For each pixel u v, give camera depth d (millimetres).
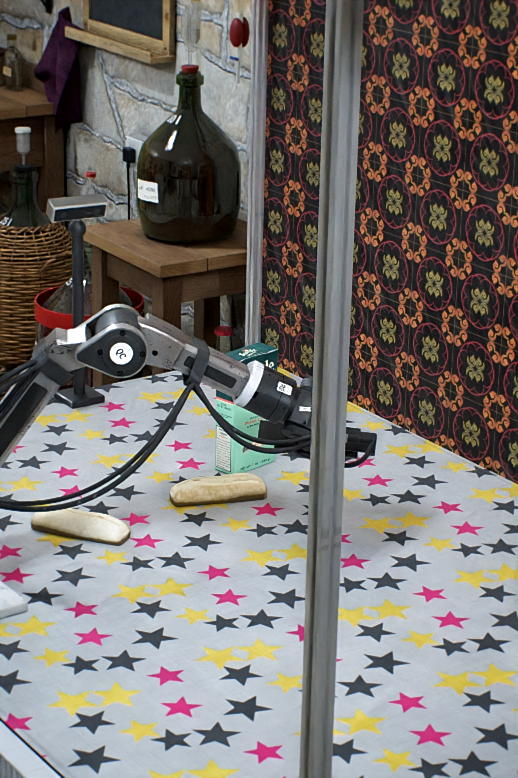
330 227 1344
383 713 2030
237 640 2182
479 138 2582
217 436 2650
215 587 2313
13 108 5136
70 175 5311
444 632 2213
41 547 2413
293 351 3057
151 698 2050
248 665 2126
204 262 4187
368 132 2786
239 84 4471
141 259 4191
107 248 4321
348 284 1365
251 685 2082
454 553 2423
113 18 4909
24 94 5301
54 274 4913
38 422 2835
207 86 4596
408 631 2214
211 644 2172
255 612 2251
